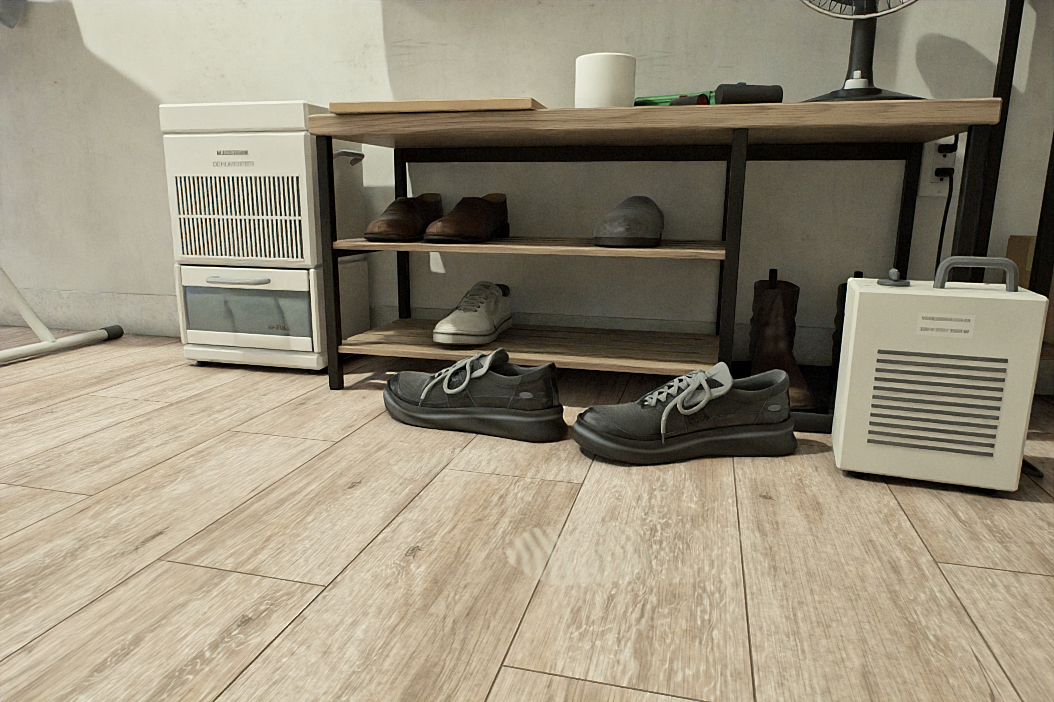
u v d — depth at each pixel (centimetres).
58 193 169.8
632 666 50.7
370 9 141.2
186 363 141.8
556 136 112.4
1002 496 80.5
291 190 124.9
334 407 112.6
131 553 66.2
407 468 87.5
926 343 79.2
